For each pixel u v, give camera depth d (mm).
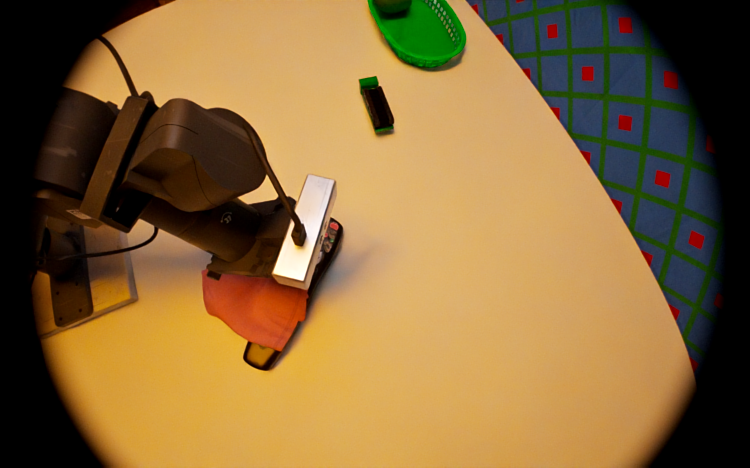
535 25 502
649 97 371
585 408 398
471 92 550
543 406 398
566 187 502
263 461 360
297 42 566
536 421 391
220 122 183
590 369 415
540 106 552
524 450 379
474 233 467
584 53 439
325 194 243
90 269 399
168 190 188
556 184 502
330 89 534
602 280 457
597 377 412
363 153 498
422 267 447
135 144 174
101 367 377
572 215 487
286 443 369
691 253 387
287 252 223
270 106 516
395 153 501
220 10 589
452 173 496
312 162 488
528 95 558
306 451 367
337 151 496
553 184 502
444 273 446
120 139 166
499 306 436
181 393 377
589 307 443
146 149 162
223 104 514
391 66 558
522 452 379
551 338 426
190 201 193
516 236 470
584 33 422
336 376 397
